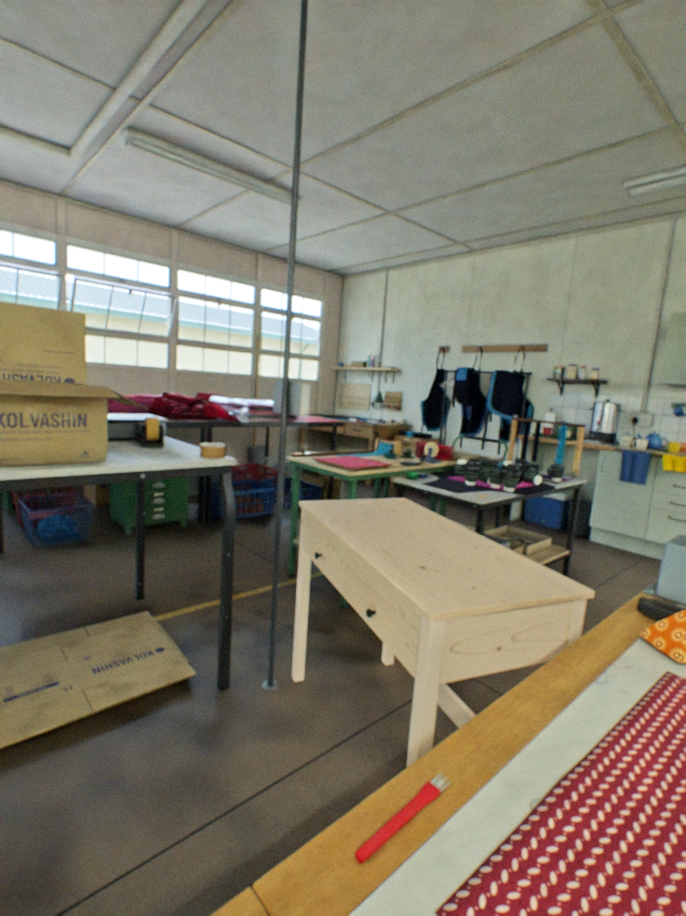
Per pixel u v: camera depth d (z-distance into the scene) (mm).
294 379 7144
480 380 5734
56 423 1474
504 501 2446
